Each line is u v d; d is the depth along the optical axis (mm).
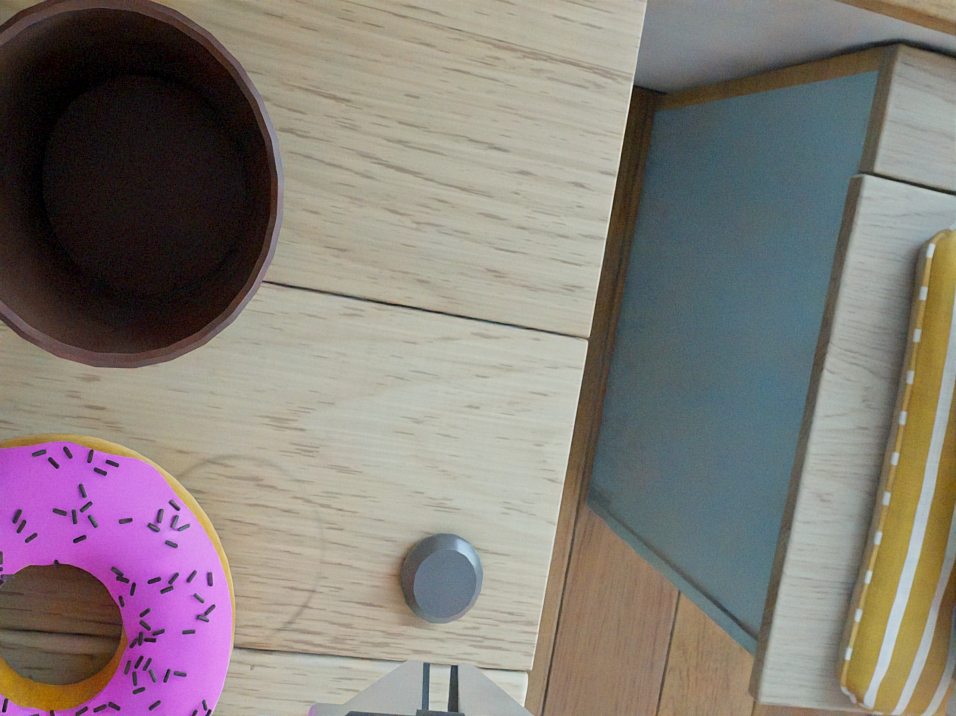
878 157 783
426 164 321
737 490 923
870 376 812
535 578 353
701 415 1007
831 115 849
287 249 314
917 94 782
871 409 817
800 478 815
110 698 292
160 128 295
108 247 297
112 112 291
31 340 221
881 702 814
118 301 284
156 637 290
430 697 350
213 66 233
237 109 250
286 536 329
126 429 311
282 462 325
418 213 322
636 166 1226
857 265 793
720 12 810
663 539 1054
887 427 823
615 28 328
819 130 864
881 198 789
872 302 801
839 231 805
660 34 923
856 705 828
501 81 322
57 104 277
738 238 978
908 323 813
